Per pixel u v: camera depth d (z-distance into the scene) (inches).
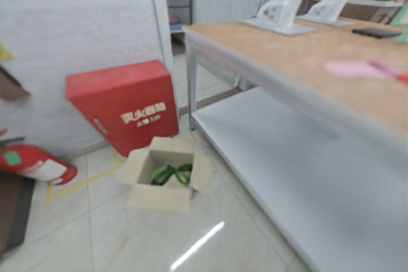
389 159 8.64
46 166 26.54
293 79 11.55
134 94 24.96
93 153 37.66
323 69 13.47
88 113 22.57
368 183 27.10
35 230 25.85
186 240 26.15
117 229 26.67
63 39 20.75
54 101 25.40
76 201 29.52
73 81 22.26
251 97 45.84
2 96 19.70
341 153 31.85
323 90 10.55
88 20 20.88
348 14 56.49
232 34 21.02
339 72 13.01
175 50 97.38
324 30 27.87
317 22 34.02
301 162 29.53
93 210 28.58
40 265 22.83
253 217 29.43
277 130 35.81
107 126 26.31
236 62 16.39
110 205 29.39
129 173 24.81
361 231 21.48
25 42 18.92
